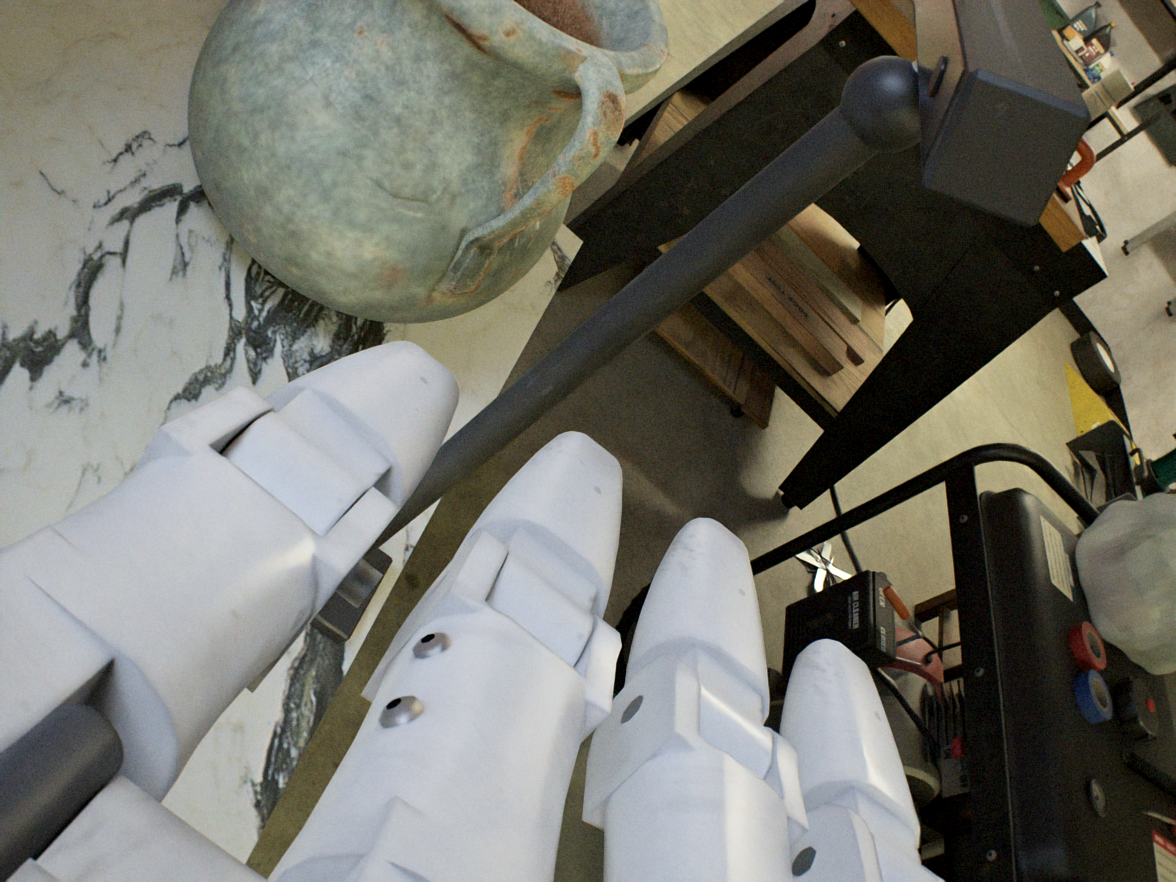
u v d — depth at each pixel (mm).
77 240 492
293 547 52
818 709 94
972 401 3277
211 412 57
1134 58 3883
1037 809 888
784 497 2148
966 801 1324
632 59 465
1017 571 1084
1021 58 175
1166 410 4252
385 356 82
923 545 2517
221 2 655
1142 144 4134
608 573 82
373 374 77
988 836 889
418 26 435
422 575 1422
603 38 535
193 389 500
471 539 75
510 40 417
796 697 100
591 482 93
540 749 53
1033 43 186
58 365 454
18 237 469
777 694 1393
